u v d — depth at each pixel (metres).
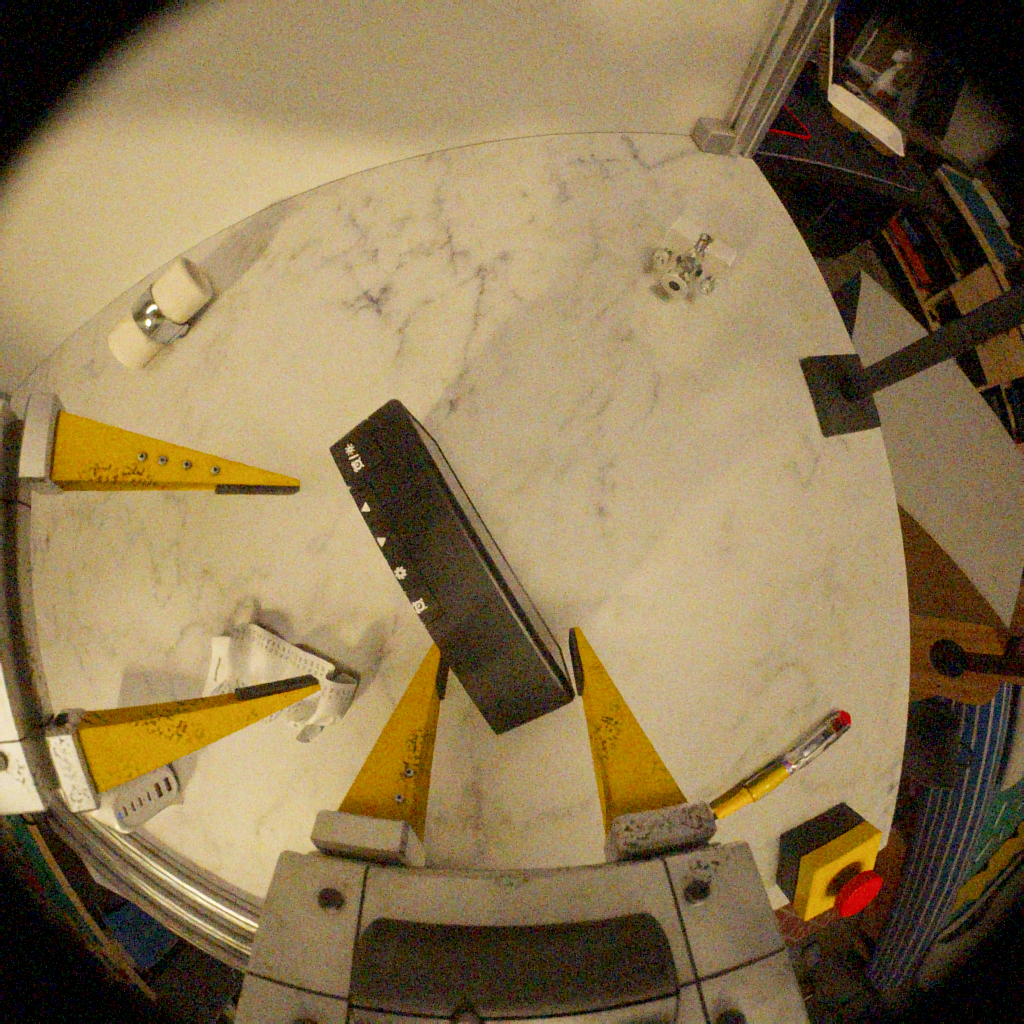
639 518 0.235
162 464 0.095
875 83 0.395
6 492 0.053
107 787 0.061
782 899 0.213
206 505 0.236
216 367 0.243
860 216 0.580
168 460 0.098
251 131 0.170
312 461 0.238
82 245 0.167
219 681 0.226
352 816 0.085
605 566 0.233
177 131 0.134
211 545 0.234
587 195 0.251
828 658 0.228
